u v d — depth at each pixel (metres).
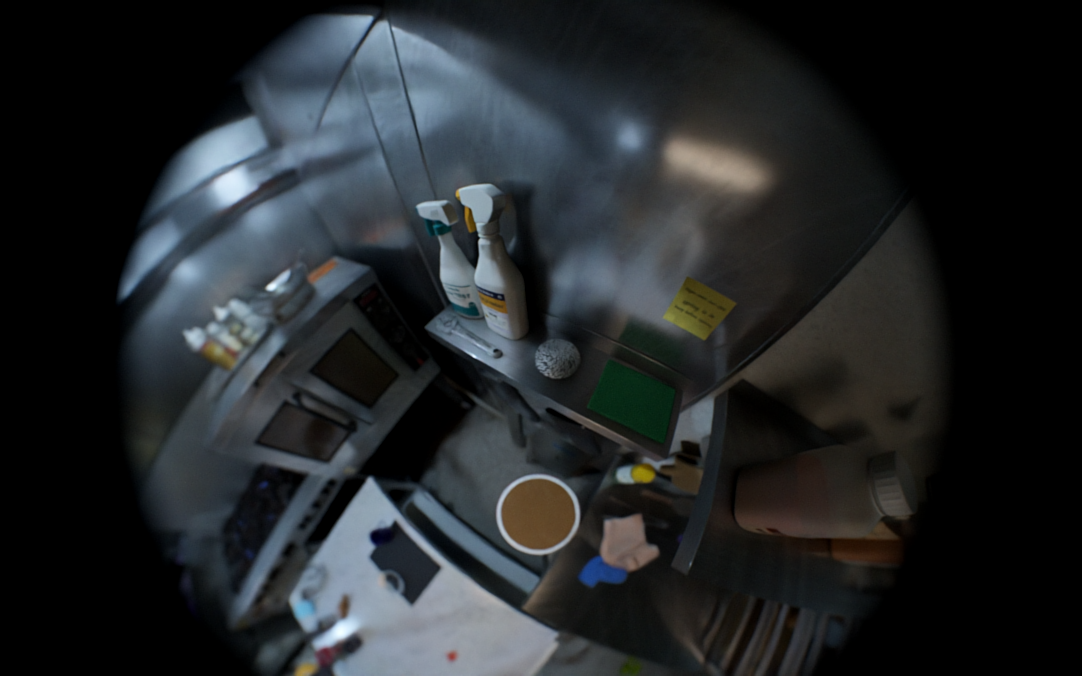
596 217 0.204
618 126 0.108
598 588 0.477
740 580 0.107
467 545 1.039
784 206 0.075
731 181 0.093
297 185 0.470
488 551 1.021
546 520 0.524
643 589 0.449
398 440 1.689
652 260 0.208
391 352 0.851
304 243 0.687
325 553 0.551
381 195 0.342
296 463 0.503
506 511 0.543
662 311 0.253
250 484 0.558
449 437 1.717
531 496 0.570
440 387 1.392
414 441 1.689
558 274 0.312
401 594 0.512
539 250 0.292
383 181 0.298
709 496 0.185
